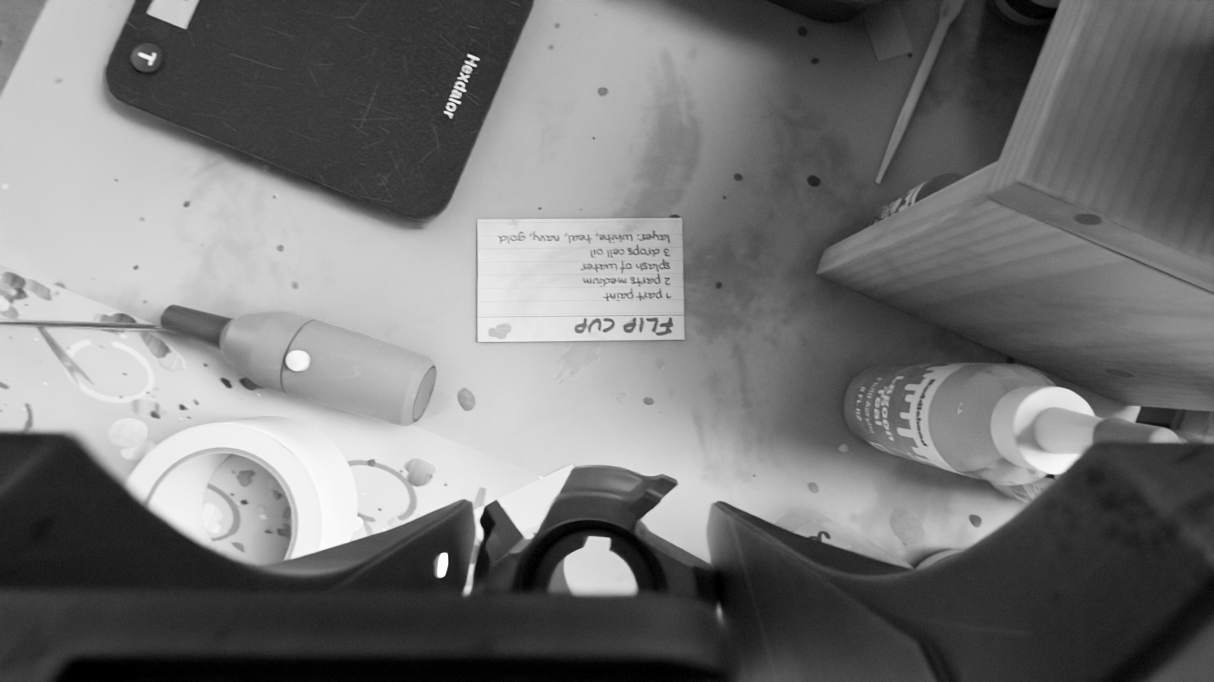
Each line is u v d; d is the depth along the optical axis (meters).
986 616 0.051
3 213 0.378
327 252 0.381
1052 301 0.277
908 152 0.393
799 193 0.390
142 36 0.367
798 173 0.390
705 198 0.388
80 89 0.383
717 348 0.384
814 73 0.394
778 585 0.098
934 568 0.058
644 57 0.392
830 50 0.395
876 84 0.394
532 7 0.376
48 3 0.385
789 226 0.388
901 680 0.062
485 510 0.140
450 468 0.376
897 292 0.354
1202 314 0.232
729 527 0.127
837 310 0.386
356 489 0.374
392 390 0.335
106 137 0.382
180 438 0.326
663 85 0.391
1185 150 0.199
